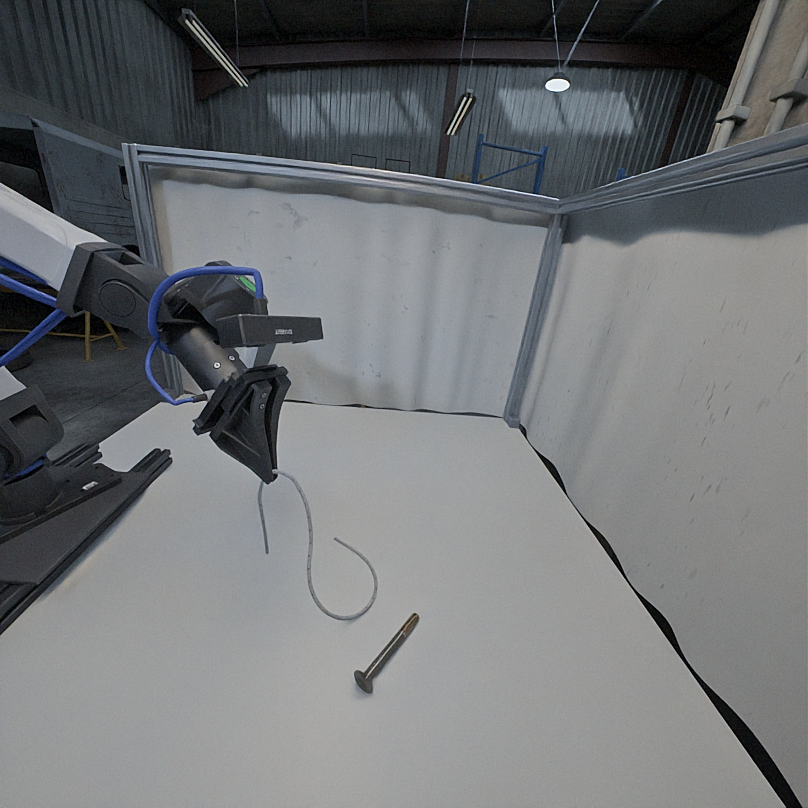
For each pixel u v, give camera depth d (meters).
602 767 0.265
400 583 0.419
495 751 0.270
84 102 3.710
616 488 0.512
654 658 0.355
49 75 3.245
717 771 0.266
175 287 0.317
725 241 0.359
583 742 0.281
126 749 0.241
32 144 2.733
